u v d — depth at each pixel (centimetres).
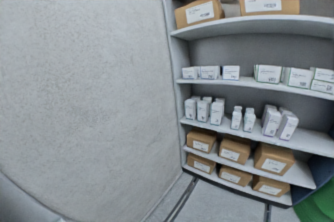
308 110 43.5
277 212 56.3
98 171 42.5
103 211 45.1
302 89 30.2
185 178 125.4
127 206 61.2
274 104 61.1
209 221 73.4
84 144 36.4
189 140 102.4
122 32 39.2
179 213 86.4
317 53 27.3
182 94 89.8
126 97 50.0
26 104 18.1
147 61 55.5
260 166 63.9
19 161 16.3
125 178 57.2
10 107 14.1
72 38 24.7
